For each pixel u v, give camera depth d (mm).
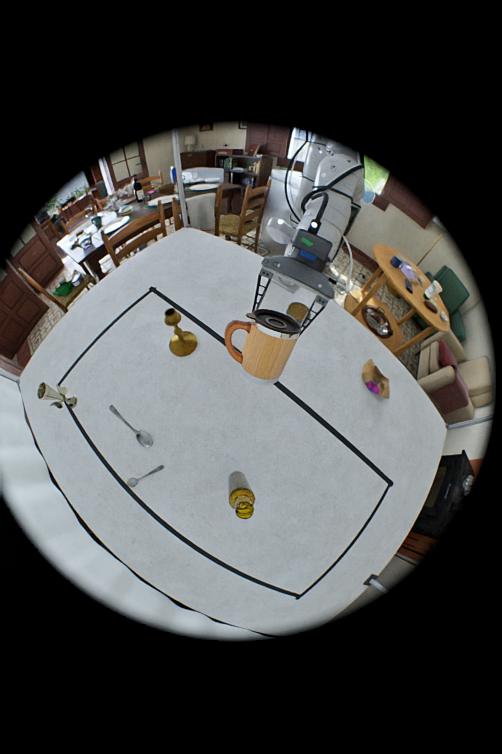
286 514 434
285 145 1012
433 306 709
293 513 435
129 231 676
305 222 192
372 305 1474
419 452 488
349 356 598
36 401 484
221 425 510
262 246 1827
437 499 477
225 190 1055
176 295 646
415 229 1021
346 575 338
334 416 529
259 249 1801
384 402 550
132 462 461
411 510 408
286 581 348
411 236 1148
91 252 718
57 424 469
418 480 450
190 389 537
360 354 605
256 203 1008
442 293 1185
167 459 472
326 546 392
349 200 145
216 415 517
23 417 447
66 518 326
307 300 667
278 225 194
